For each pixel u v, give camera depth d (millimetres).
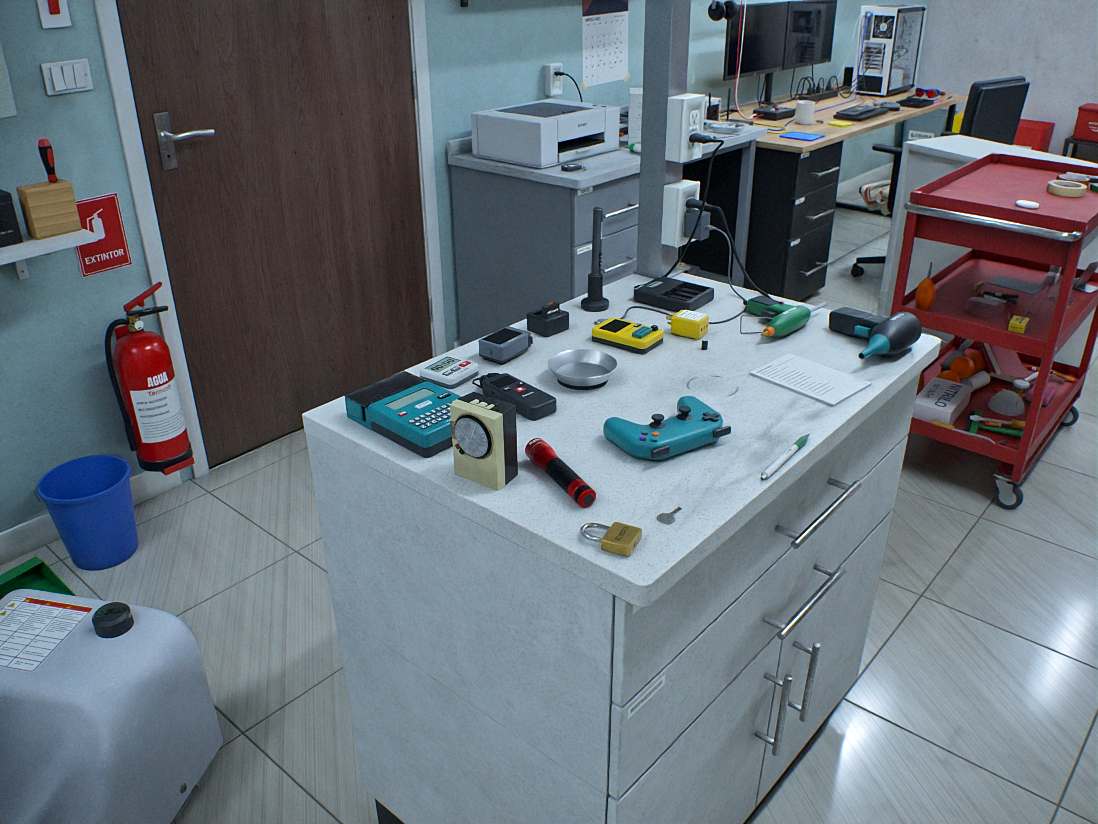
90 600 1669
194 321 2603
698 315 1496
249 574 2326
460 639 1199
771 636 1347
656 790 1184
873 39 4657
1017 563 2332
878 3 5407
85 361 2385
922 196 2381
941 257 3521
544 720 1135
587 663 1030
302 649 2074
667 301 1605
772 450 1164
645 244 1752
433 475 1116
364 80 2795
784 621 1373
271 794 1710
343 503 1279
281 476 2760
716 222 3939
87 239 2023
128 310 2325
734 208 3854
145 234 2393
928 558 2360
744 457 1149
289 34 2551
